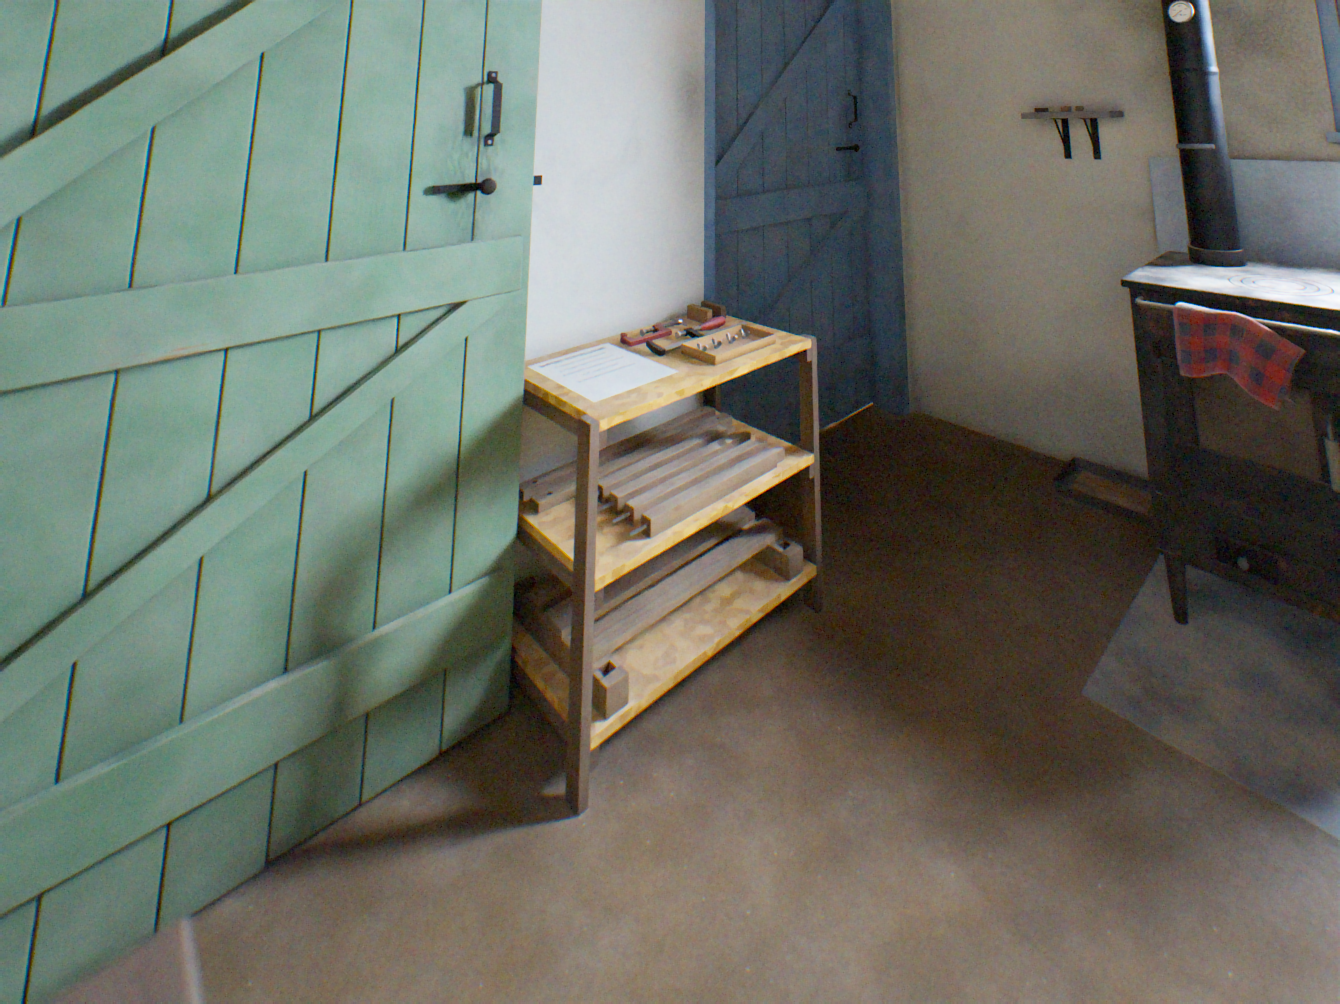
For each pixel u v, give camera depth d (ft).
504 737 4.124
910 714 4.226
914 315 8.747
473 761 3.973
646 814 3.649
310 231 3.868
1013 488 6.753
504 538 4.367
